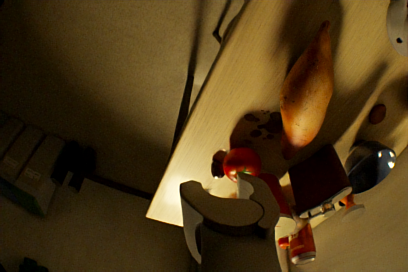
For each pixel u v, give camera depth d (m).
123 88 1.079
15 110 1.159
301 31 0.220
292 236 0.476
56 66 0.968
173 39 0.913
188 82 0.970
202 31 0.888
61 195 1.307
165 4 0.803
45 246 0.975
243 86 0.274
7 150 1.039
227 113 0.301
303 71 0.210
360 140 0.326
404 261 0.229
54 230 1.096
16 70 0.948
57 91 1.076
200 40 0.916
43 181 1.050
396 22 0.170
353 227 0.420
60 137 1.323
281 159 0.359
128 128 1.255
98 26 0.848
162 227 1.519
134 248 1.303
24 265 0.723
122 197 1.555
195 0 0.793
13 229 0.897
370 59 0.229
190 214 0.195
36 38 0.836
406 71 0.227
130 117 1.202
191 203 0.192
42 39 0.848
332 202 0.279
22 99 1.099
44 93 1.080
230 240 0.155
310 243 0.438
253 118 0.305
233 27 0.230
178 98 1.119
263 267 0.122
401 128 0.304
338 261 0.412
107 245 1.227
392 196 0.341
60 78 1.021
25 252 0.848
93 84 1.058
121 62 0.982
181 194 0.215
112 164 1.477
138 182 1.599
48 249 0.974
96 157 1.437
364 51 0.223
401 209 0.302
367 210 0.400
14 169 0.958
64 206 1.262
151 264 1.265
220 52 0.252
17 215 0.986
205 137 0.331
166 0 0.790
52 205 1.213
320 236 0.516
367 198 0.415
